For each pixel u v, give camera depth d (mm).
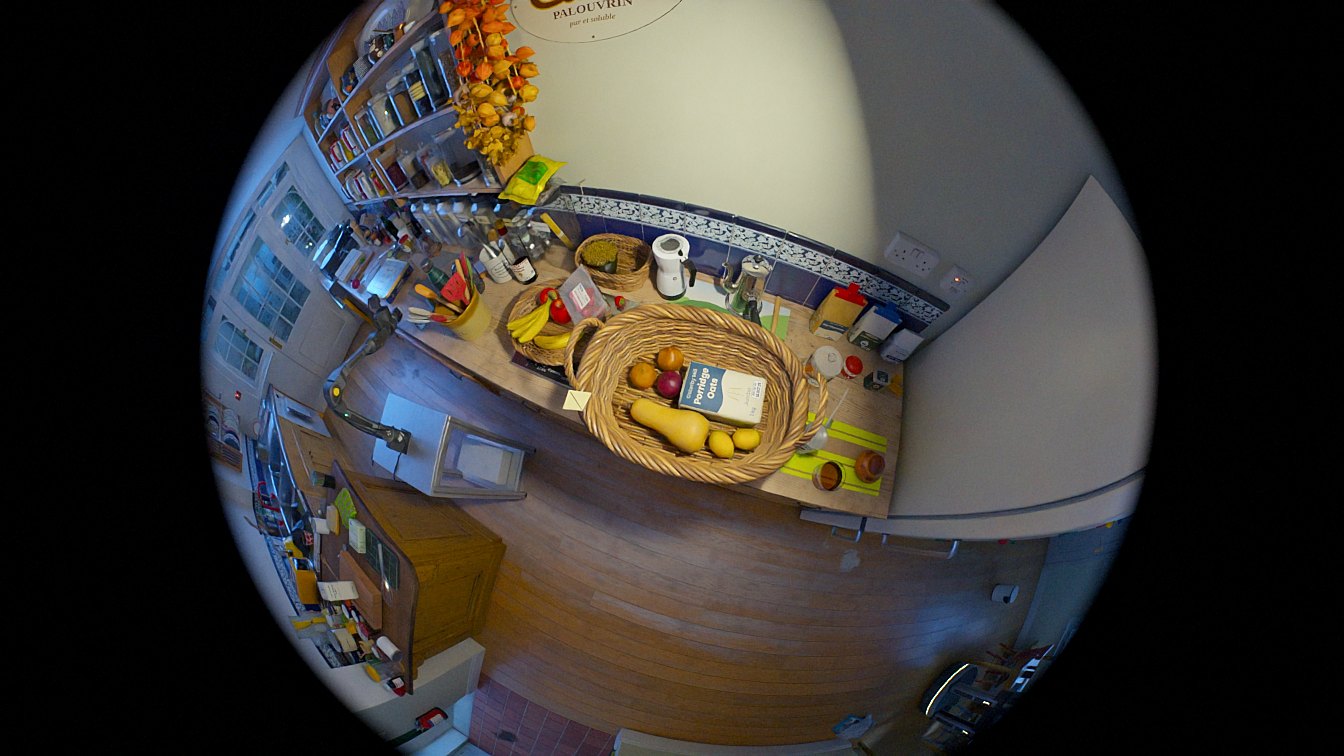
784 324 942
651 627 1195
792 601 1245
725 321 726
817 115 423
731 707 906
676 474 580
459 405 1699
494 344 909
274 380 801
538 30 325
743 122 505
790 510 1479
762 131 510
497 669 927
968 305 616
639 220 891
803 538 1407
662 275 883
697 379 758
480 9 169
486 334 926
